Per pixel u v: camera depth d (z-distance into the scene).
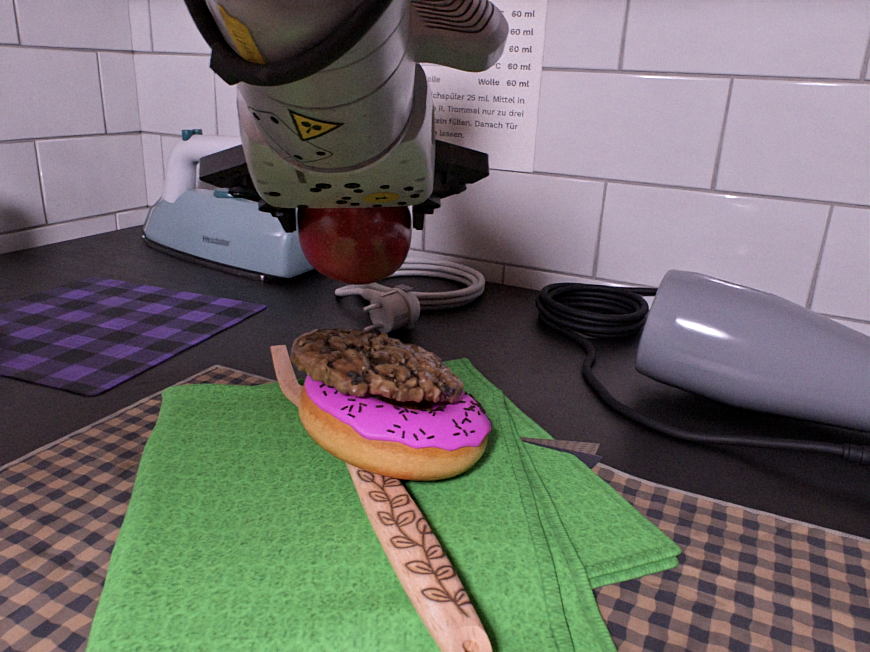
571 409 0.495
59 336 0.580
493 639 0.280
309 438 0.413
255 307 0.670
